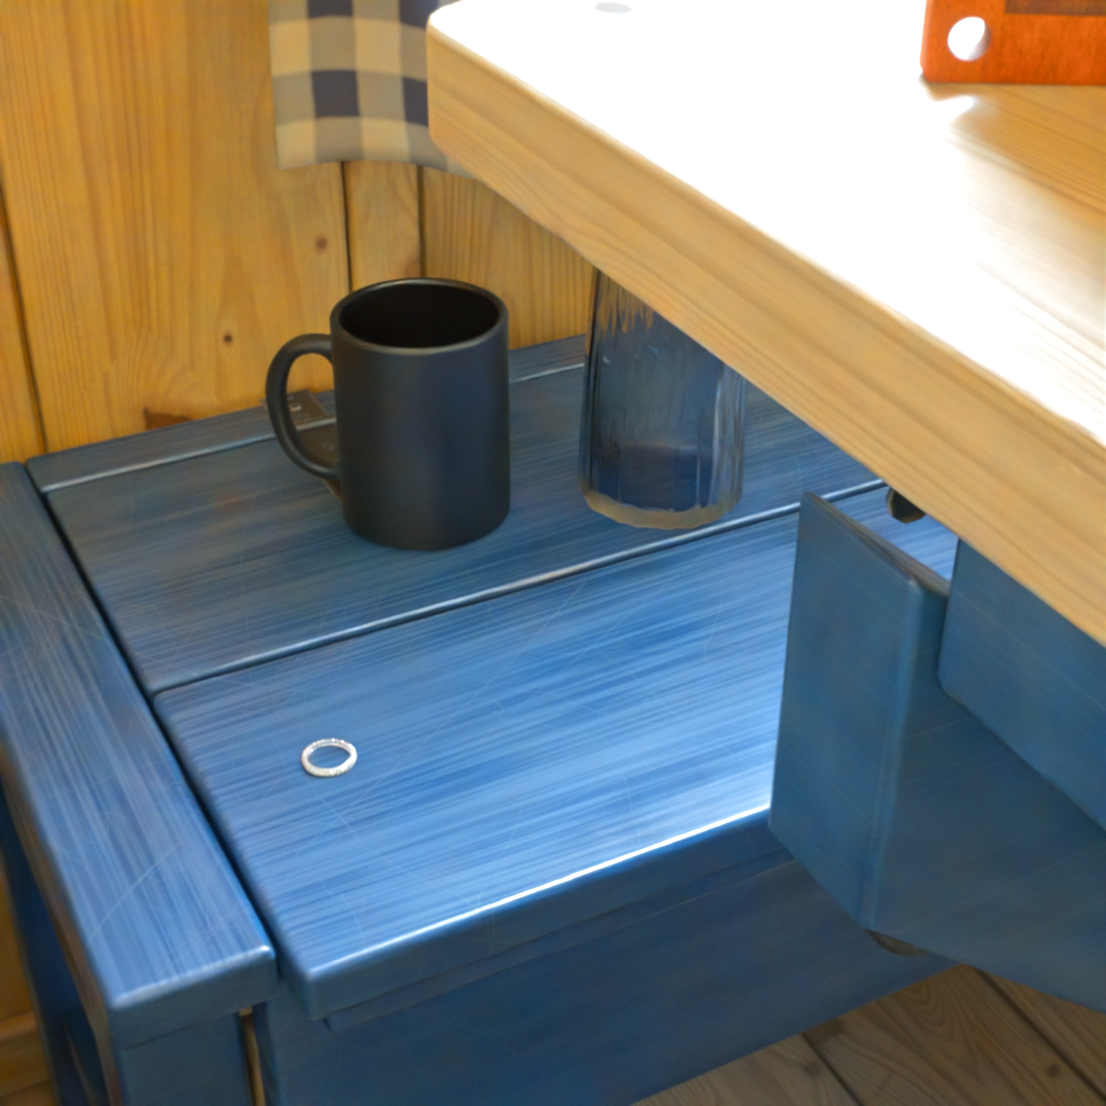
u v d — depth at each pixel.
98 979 0.573
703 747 0.677
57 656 0.724
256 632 0.740
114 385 0.894
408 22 0.754
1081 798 0.313
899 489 0.322
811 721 0.383
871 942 0.773
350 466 0.788
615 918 0.644
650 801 0.649
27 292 0.853
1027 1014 1.147
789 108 0.405
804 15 0.475
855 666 0.361
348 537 0.806
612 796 0.651
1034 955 0.425
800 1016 0.776
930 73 0.422
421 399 0.751
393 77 0.771
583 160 0.402
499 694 0.705
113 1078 0.652
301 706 0.697
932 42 0.418
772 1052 1.119
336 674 0.715
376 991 0.590
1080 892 0.420
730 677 0.715
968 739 0.366
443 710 0.695
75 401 0.891
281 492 0.840
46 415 0.890
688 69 0.431
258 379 0.933
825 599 0.365
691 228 0.366
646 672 0.718
